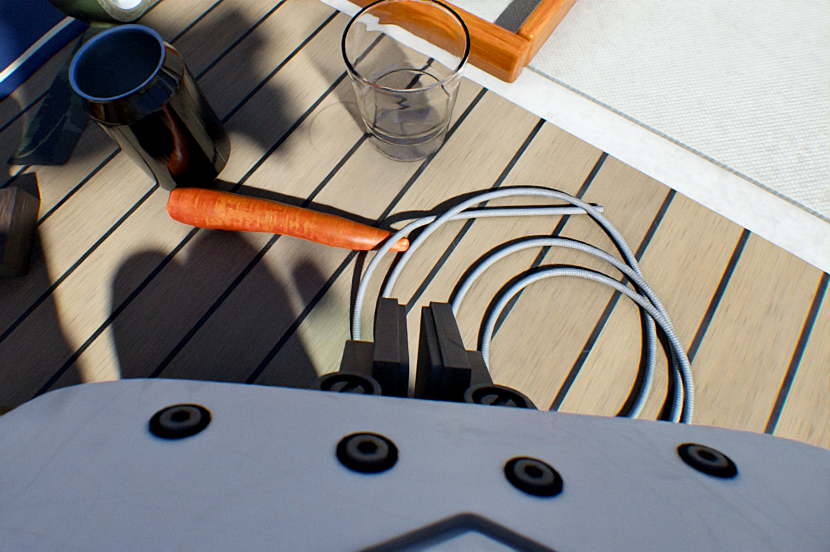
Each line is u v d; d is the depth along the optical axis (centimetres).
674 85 39.4
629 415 28.3
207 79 43.0
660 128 37.6
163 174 34.3
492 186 36.3
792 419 27.9
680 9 43.1
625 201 35.0
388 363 9.2
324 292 33.4
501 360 30.6
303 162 38.3
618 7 43.7
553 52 41.8
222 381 31.1
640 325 31.0
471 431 5.0
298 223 33.7
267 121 40.4
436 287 33.1
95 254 35.9
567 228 34.3
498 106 39.5
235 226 34.3
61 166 39.7
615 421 5.4
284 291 33.6
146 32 30.2
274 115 40.6
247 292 33.8
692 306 31.3
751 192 35.1
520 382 29.9
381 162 37.9
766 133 36.7
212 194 34.6
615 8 43.7
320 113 40.4
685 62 40.4
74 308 34.0
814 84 38.5
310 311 32.9
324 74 42.3
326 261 34.4
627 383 29.5
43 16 48.2
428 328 11.3
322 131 39.6
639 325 31.0
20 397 31.5
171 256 35.4
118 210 37.5
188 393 5.4
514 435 5.0
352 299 33.1
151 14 47.4
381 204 36.2
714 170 36.2
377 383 8.8
